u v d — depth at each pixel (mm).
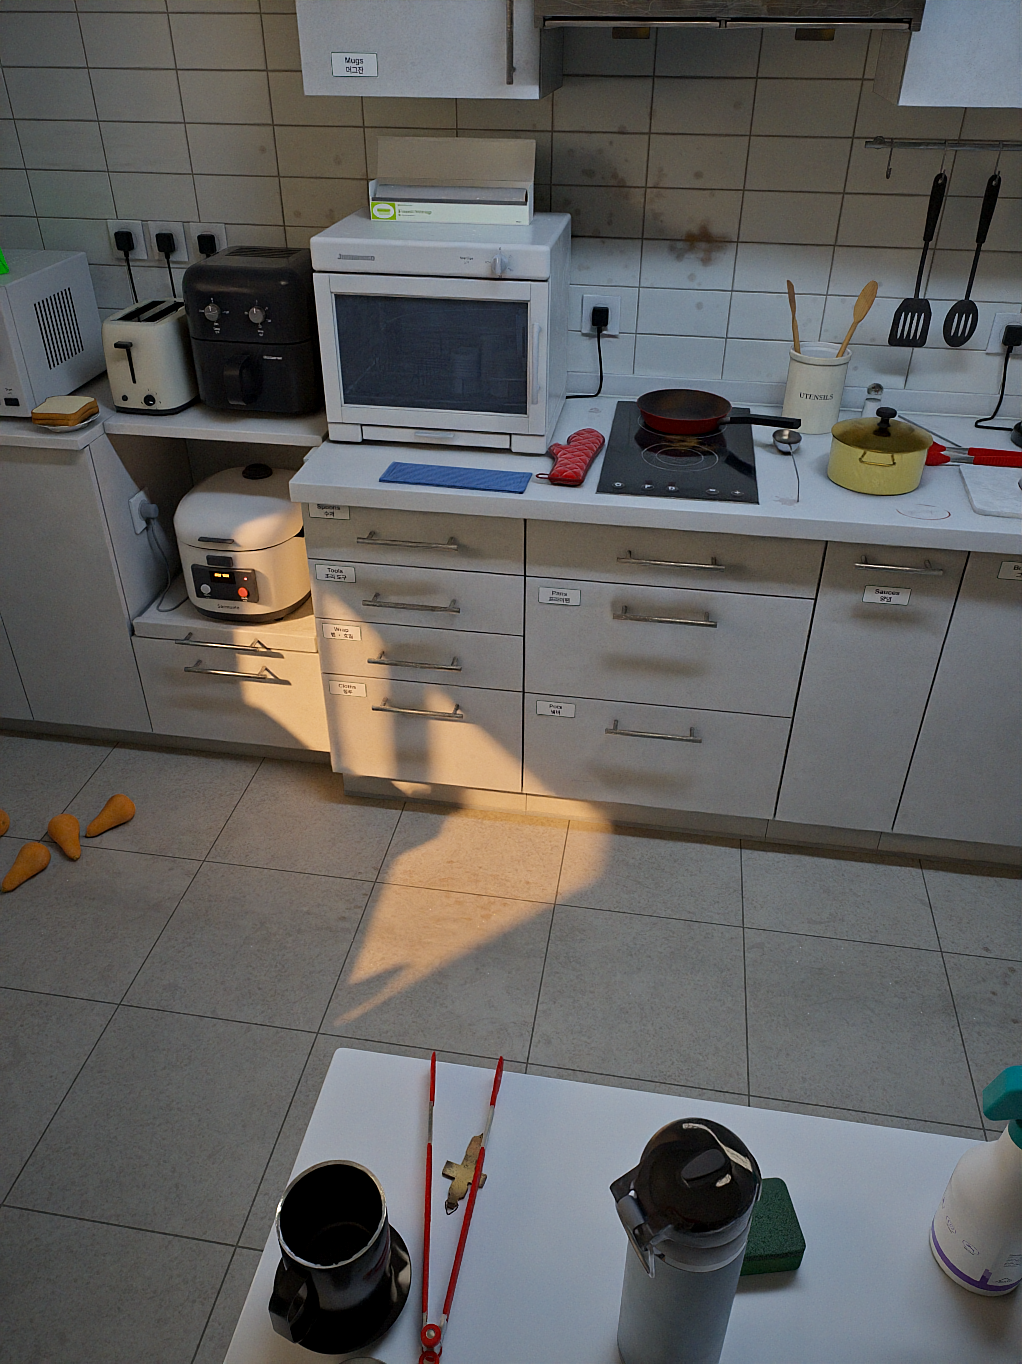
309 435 2151
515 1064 1874
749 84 1998
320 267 1908
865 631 1962
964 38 1635
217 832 2389
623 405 2295
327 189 2232
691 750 2183
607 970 2055
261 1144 1742
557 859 2318
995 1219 791
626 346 2313
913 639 1954
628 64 2013
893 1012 1972
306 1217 833
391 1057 1031
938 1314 832
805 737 2117
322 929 2142
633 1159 942
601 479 1944
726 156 2073
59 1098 1813
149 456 2426
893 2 1552
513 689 2171
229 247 2242
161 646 2415
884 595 1913
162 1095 1819
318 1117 976
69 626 2427
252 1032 1929
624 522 1875
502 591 2043
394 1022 1949
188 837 2375
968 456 2005
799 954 2091
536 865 2302
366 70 1797
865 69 1956
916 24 1562
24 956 2080
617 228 2180
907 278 2142
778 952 2095
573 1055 1890
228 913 2179
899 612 1928
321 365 2230
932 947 2108
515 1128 967
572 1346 811
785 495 1899
